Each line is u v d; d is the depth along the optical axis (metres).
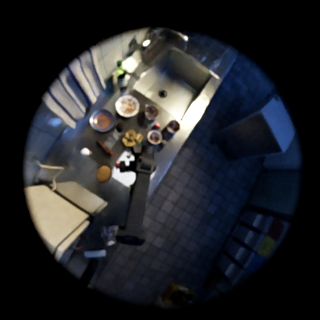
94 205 0.705
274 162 1.768
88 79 0.397
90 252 0.663
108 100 0.740
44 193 0.563
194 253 1.715
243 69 2.046
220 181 1.831
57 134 0.589
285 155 1.629
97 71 0.402
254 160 1.982
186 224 1.704
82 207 0.691
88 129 0.712
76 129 0.685
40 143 0.504
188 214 1.713
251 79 2.072
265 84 2.161
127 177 0.749
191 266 1.699
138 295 1.525
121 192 0.739
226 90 1.926
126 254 1.526
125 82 0.711
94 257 0.690
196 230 1.731
